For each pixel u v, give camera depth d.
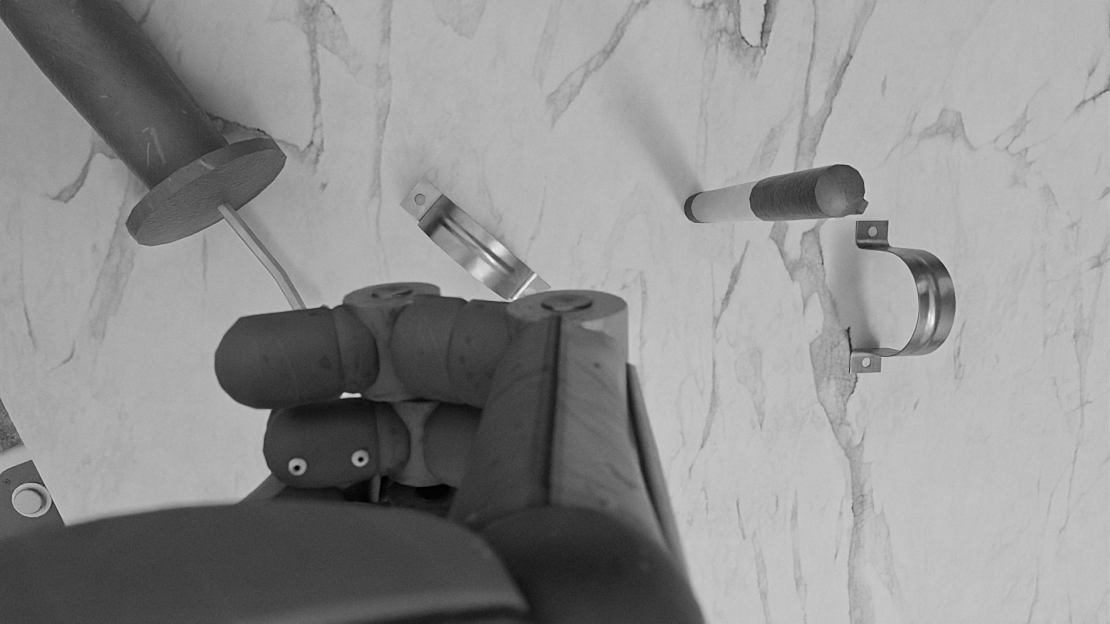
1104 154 0.346
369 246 0.310
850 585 0.366
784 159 0.327
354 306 0.087
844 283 0.340
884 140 0.331
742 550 0.355
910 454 0.358
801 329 0.341
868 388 0.350
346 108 0.300
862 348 0.346
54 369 0.302
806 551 0.359
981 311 0.351
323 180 0.303
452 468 0.095
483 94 0.306
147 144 0.242
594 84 0.311
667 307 0.331
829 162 0.330
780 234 0.332
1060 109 0.340
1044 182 0.344
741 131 0.322
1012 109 0.337
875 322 0.345
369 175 0.305
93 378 0.304
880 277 0.341
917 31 0.325
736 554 0.355
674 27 0.311
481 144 0.309
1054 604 0.383
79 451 0.308
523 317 0.075
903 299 0.345
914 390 0.353
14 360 0.299
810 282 0.337
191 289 0.303
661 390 0.337
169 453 0.313
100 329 0.301
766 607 0.362
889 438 0.355
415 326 0.084
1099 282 0.356
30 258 0.294
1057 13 0.332
